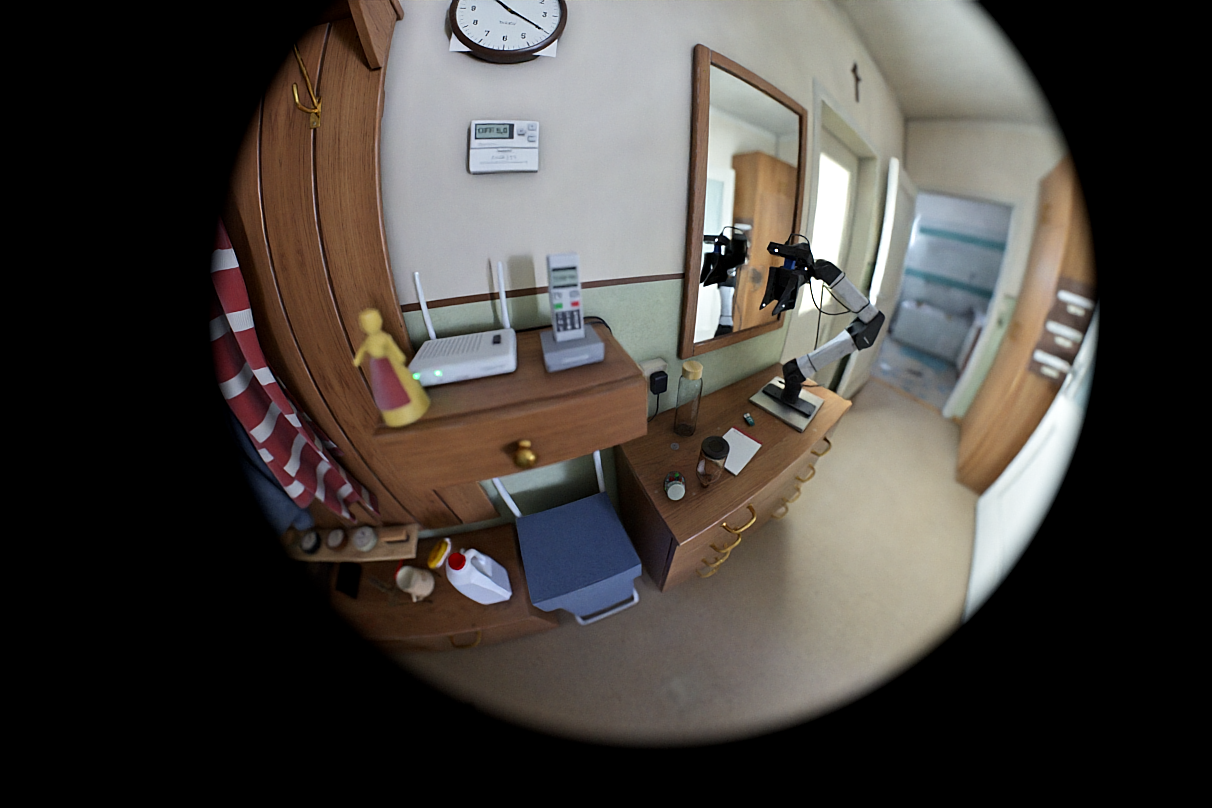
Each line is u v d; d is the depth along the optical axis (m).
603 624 0.536
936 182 1.297
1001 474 0.558
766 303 0.639
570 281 0.349
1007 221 1.547
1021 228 0.746
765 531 0.917
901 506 0.837
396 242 0.309
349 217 0.232
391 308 0.310
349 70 0.144
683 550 0.435
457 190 0.341
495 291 0.430
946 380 1.861
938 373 2.016
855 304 0.604
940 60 0.587
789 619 0.503
